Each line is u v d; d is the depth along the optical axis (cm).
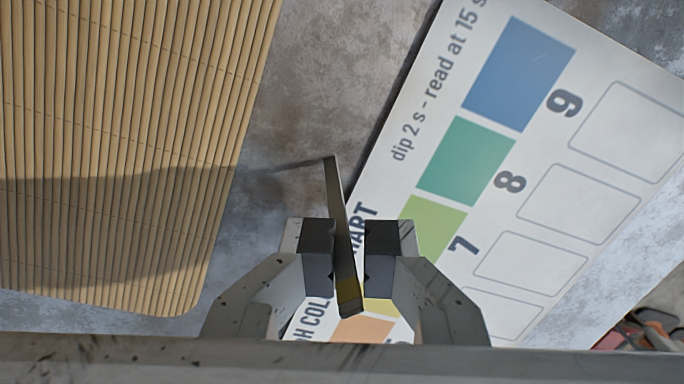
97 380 5.9
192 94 14.1
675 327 178.0
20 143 14.4
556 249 20.1
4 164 14.8
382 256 9.5
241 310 7.9
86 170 15.2
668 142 17.4
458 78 14.8
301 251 9.6
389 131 15.7
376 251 9.6
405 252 9.5
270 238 18.3
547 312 22.8
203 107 14.4
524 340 24.6
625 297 23.5
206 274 19.1
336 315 21.0
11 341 6.5
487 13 13.7
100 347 6.4
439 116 15.6
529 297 21.9
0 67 13.0
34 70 13.2
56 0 12.2
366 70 14.7
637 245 21.2
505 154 16.8
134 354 6.3
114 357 6.2
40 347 6.4
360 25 13.8
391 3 13.5
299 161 16.4
